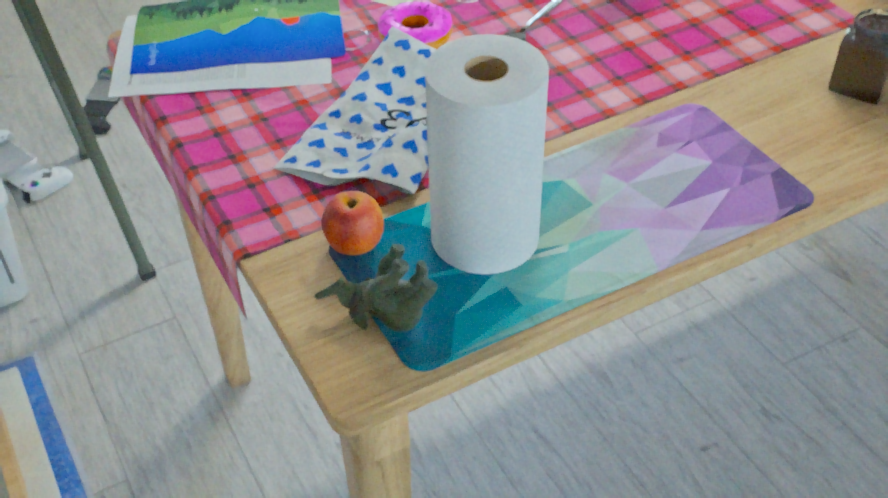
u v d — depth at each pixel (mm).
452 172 1119
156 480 1917
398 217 1277
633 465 1908
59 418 2018
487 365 1120
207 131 1407
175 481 1914
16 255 2166
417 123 1326
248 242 1251
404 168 1294
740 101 1419
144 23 1593
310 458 1938
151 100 1455
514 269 1209
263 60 1514
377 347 1134
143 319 2193
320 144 1361
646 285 1187
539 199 1184
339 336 1146
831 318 2142
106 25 2982
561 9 1591
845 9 1563
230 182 1332
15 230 2396
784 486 1872
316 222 1275
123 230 2169
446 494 1876
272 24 1567
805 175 1310
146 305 2221
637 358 2081
